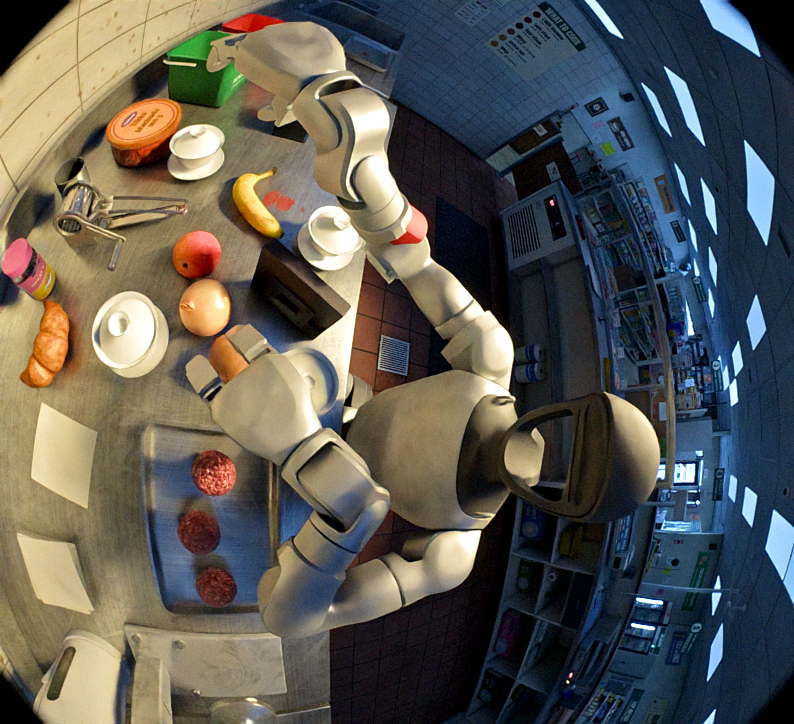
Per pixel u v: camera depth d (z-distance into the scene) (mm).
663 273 5541
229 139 376
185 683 185
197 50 225
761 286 1480
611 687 2159
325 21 557
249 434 203
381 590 237
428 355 1791
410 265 331
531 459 277
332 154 179
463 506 294
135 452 273
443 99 1989
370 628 1289
